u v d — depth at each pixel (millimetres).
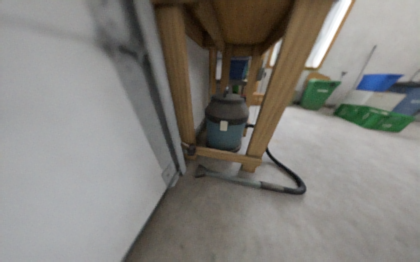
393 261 294
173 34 301
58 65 129
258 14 423
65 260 156
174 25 289
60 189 145
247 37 673
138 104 255
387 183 549
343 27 1617
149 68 283
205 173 544
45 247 134
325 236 350
